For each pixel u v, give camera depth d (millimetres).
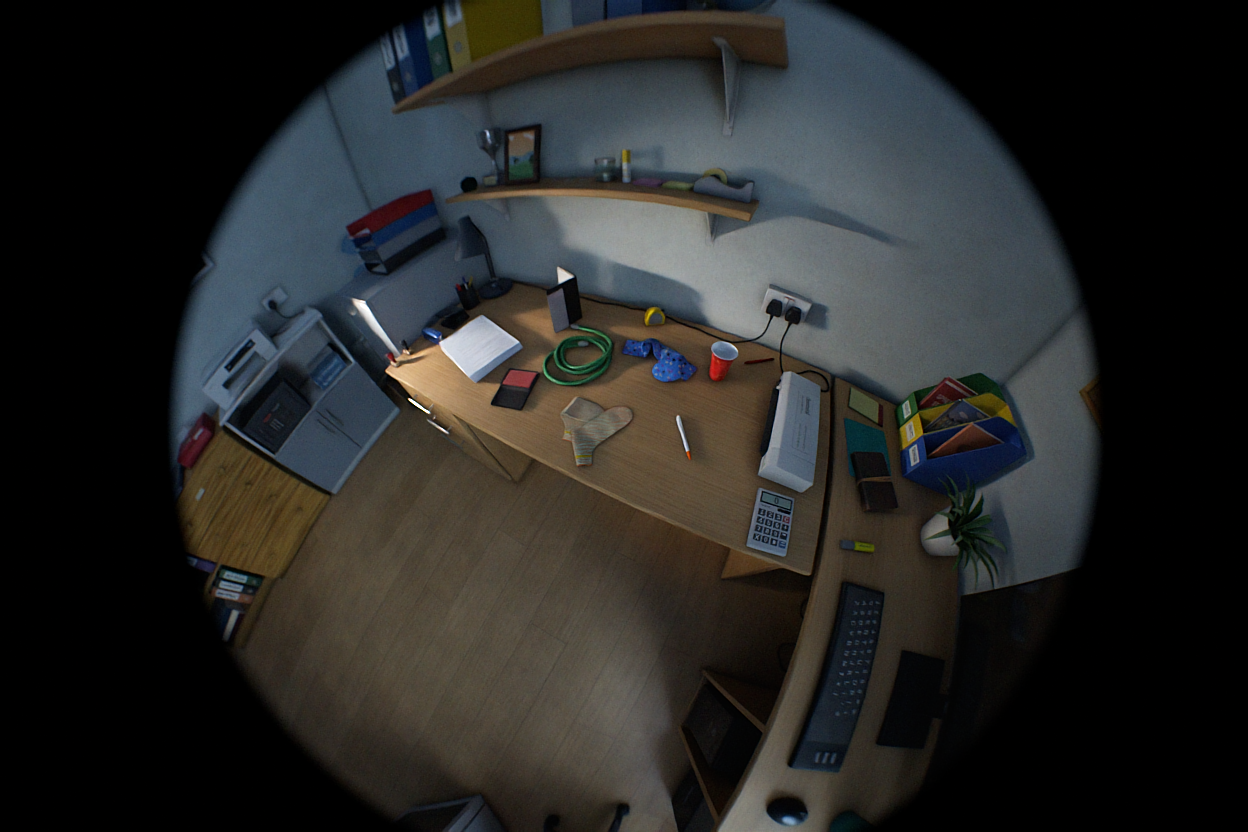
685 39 251
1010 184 200
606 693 906
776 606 1101
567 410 774
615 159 620
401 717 708
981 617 286
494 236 1067
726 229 715
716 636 1044
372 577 1081
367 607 986
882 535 579
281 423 888
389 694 760
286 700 528
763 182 559
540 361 901
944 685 324
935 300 526
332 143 670
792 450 645
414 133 679
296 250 833
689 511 638
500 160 746
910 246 475
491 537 1275
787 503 627
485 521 1318
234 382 595
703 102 444
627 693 908
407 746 627
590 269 1044
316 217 848
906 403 748
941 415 583
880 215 467
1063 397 281
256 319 760
